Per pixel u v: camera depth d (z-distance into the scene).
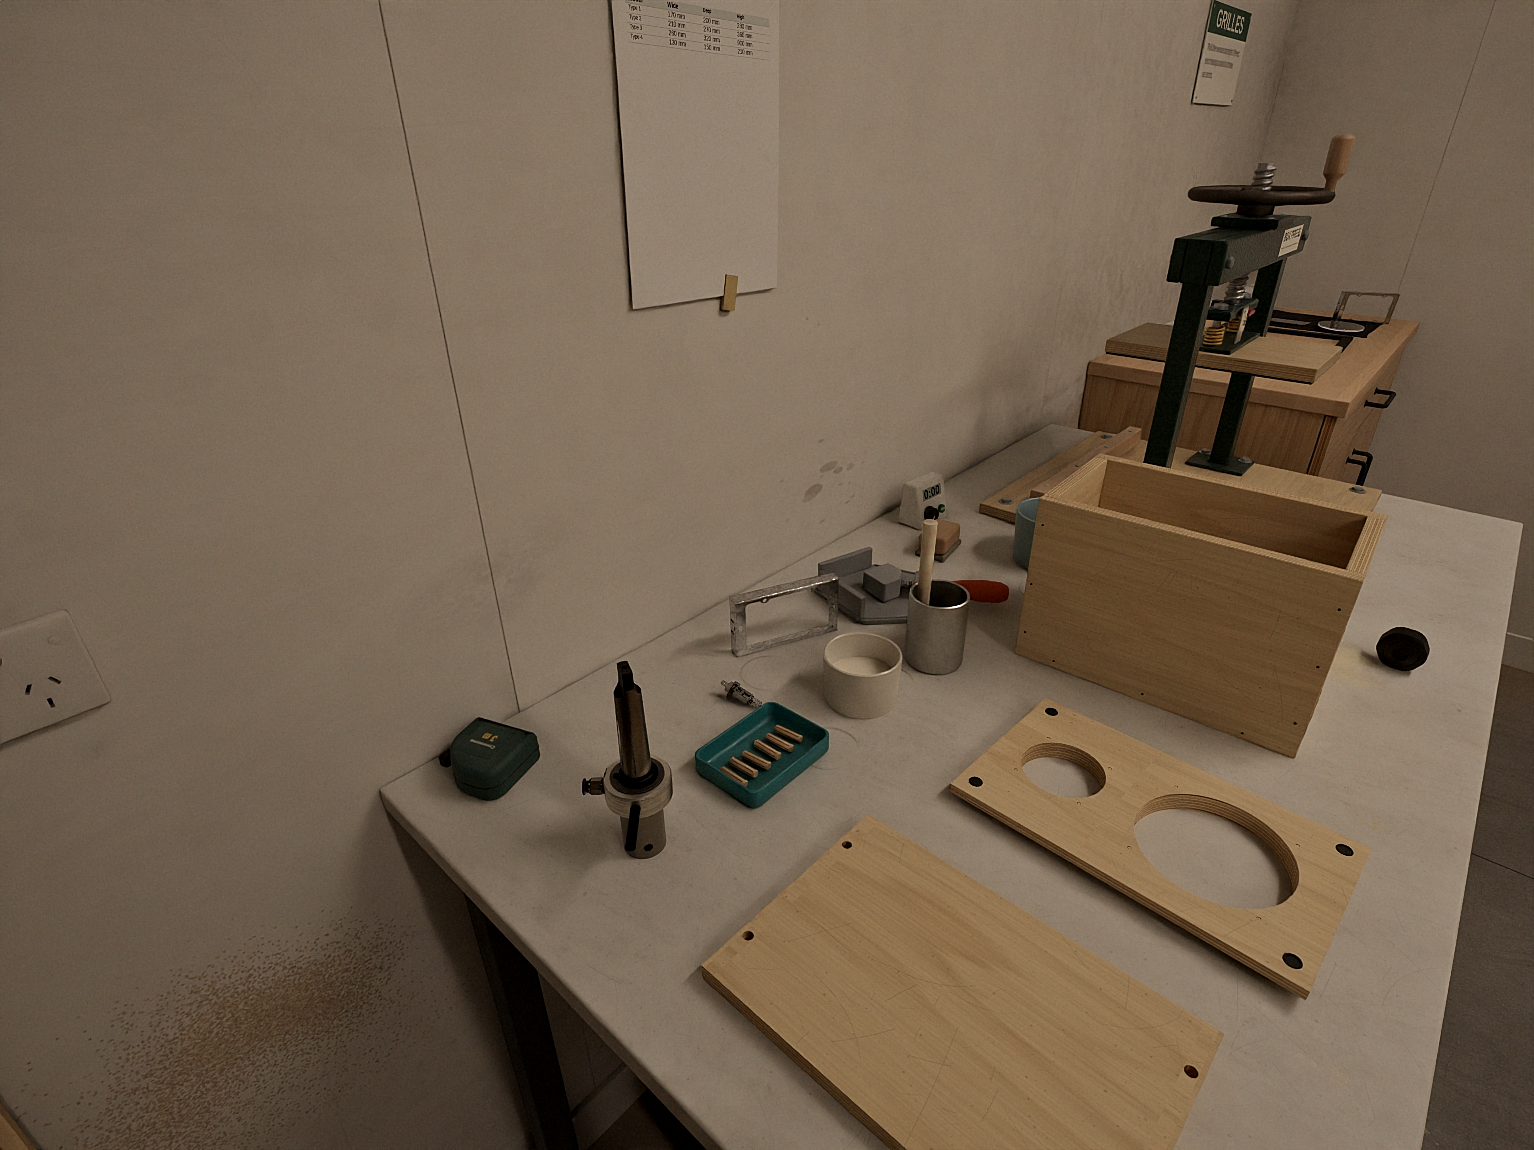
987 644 0.923
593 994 0.548
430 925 0.827
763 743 0.758
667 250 0.779
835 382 1.055
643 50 0.694
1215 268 0.926
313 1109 0.788
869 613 0.973
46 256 0.458
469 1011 0.909
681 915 0.604
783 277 0.920
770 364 0.949
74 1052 0.604
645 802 0.612
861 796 0.712
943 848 0.658
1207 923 0.570
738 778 0.717
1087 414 1.732
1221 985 0.548
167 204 0.491
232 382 0.547
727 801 0.708
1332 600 0.676
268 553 0.598
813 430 1.052
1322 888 0.595
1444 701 0.818
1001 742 0.746
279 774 0.657
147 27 0.460
